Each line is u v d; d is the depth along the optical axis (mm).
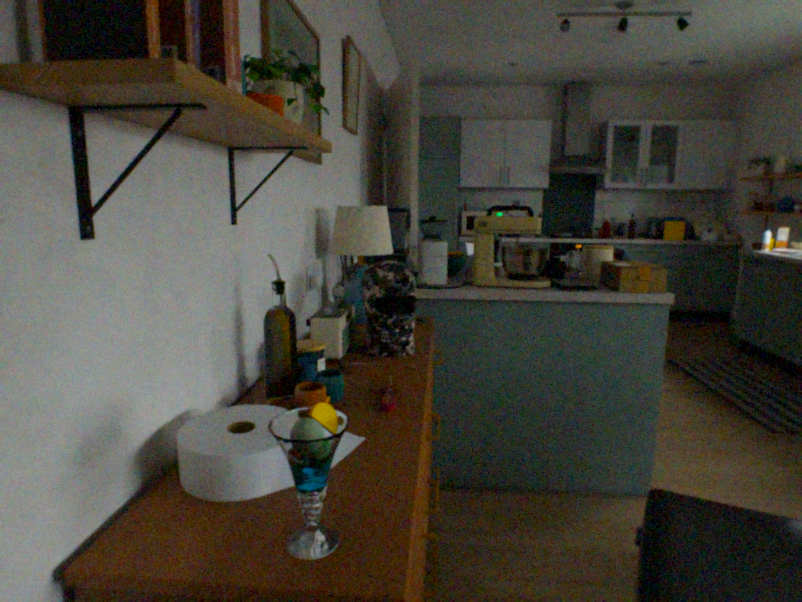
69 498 643
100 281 697
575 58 4642
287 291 1546
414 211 2877
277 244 1443
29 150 569
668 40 4084
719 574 1096
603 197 5910
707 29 3807
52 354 611
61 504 629
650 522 1316
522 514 2107
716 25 3717
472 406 2235
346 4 2326
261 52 1281
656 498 1407
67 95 562
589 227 5985
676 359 4220
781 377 3810
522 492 2271
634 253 5439
